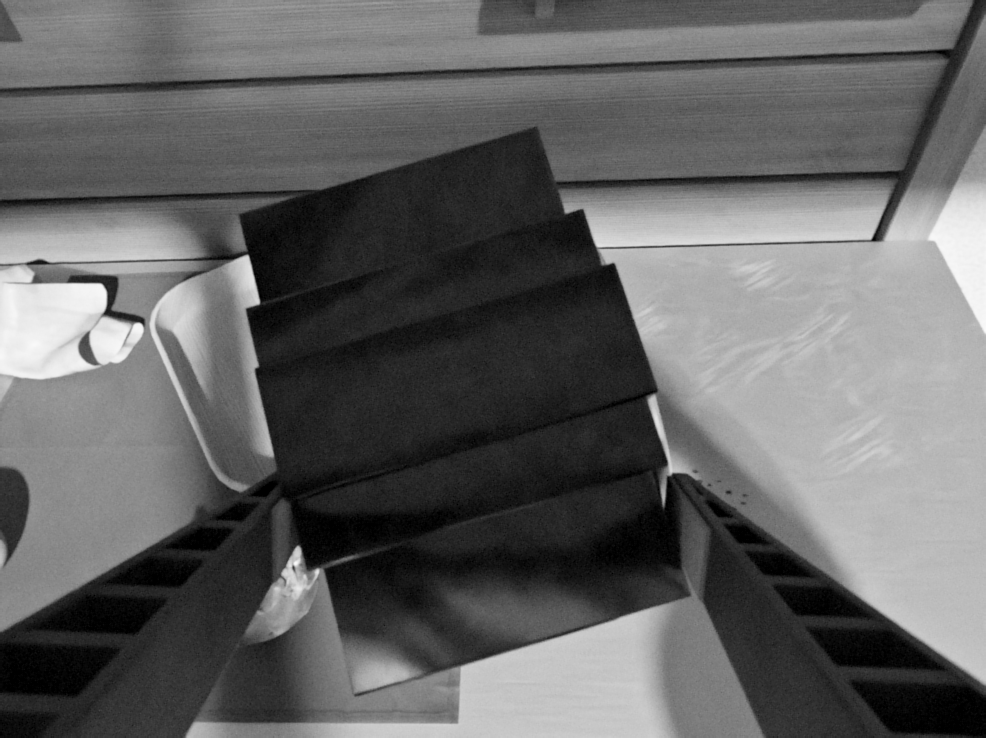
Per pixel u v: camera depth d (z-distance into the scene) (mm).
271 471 603
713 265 735
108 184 731
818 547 541
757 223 751
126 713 89
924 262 722
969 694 93
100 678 86
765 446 598
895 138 674
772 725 109
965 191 762
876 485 571
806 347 662
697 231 761
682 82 637
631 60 623
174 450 627
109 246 793
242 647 516
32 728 81
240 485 560
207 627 114
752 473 583
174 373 635
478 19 600
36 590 552
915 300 691
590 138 681
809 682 98
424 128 676
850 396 625
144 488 604
